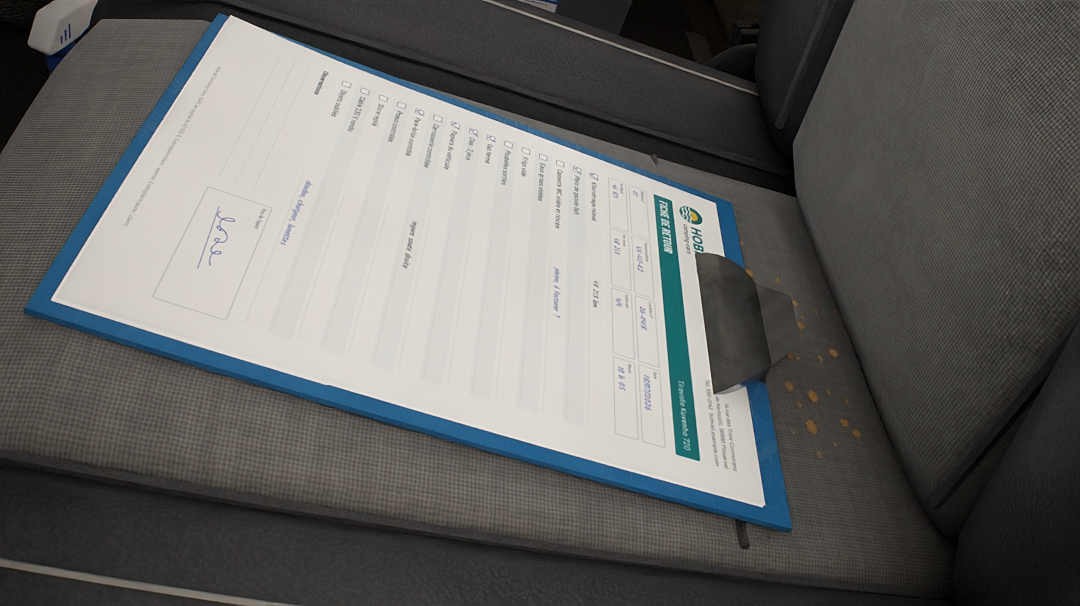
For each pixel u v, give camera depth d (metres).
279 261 0.372
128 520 0.255
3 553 0.230
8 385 0.297
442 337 0.380
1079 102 0.312
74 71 0.431
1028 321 0.328
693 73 0.611
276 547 0.268
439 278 0.404
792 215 0.584
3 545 0.232
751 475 0.396
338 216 0.405
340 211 0.408
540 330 0.407
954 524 0.391
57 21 0.811
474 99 0.557
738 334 0.448
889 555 0.408
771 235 0.556
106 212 0.353
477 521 0.341
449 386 0.363
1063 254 0.312
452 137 0.483
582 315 0.425
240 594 0.250
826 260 0.497
